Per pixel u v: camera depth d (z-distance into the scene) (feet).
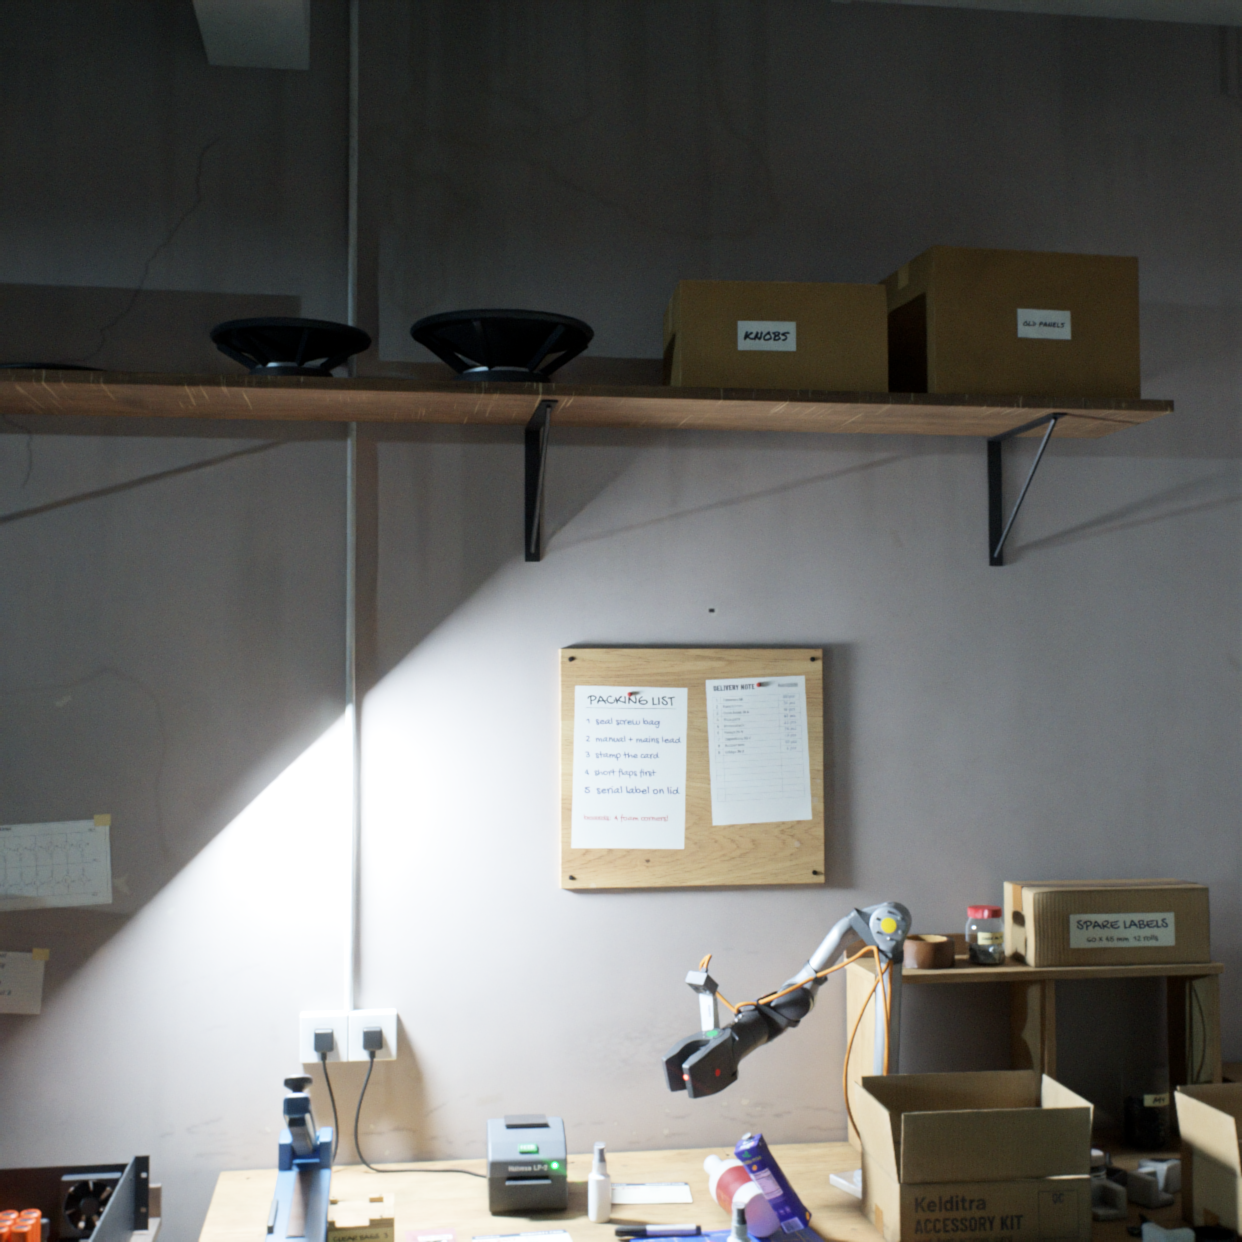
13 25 9.783
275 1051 9.730
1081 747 10.630
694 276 10.374
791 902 10.273
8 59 9.768
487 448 10.110
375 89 10.109
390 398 9.093
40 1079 9.513
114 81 9.861
